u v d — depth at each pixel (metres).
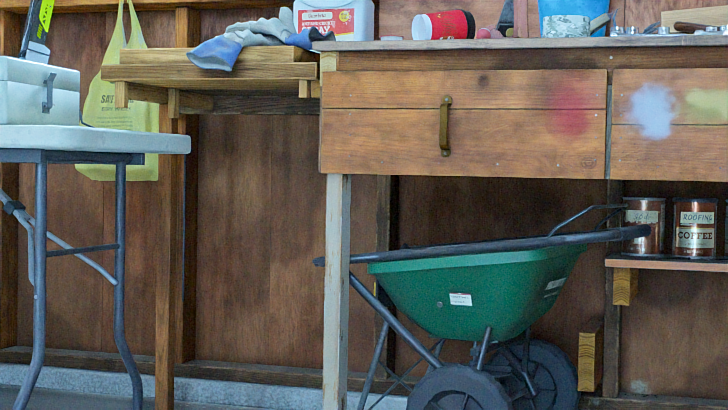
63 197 3.358
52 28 3.357
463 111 2.291
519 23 2.325
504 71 2.264
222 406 3.055
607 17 2.494
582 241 2.258
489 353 2.976
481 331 2.460
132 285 3.294
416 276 2.440
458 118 2.294
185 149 2.650
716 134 2.143
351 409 2.960
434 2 2.899
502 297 2.373
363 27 2.791
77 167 3.111
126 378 3.162
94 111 3.103
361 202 3.074
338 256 2.402
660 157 2.175
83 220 3.339
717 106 2.141
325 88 2.381
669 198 2.827
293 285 3.141
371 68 2.370
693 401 2.771
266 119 3.154
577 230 2.898
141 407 2.751
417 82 2.319
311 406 2.994
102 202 3.319
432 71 2.309
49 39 3.361
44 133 2.172
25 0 3.223
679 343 2.827
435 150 2.311
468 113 2.288
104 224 3.318
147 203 3.273
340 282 2.403
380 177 2.964
